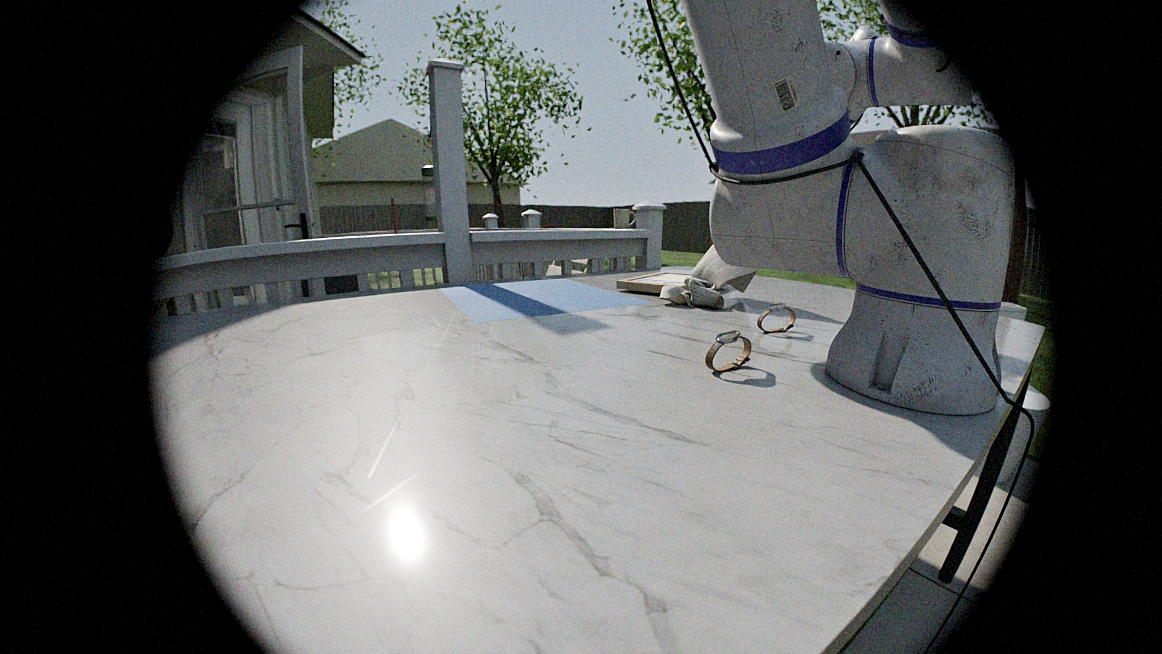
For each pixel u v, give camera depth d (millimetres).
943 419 357
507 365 514
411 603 181
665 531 233
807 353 561
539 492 269
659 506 255
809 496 260
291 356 547
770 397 417
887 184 373
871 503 249
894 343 396
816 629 166
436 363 521
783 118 380
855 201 396
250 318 802
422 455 310
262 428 341
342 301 974
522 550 218
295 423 354
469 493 266
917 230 359
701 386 447
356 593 183
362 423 359
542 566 208
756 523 238
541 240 1547
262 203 2132
